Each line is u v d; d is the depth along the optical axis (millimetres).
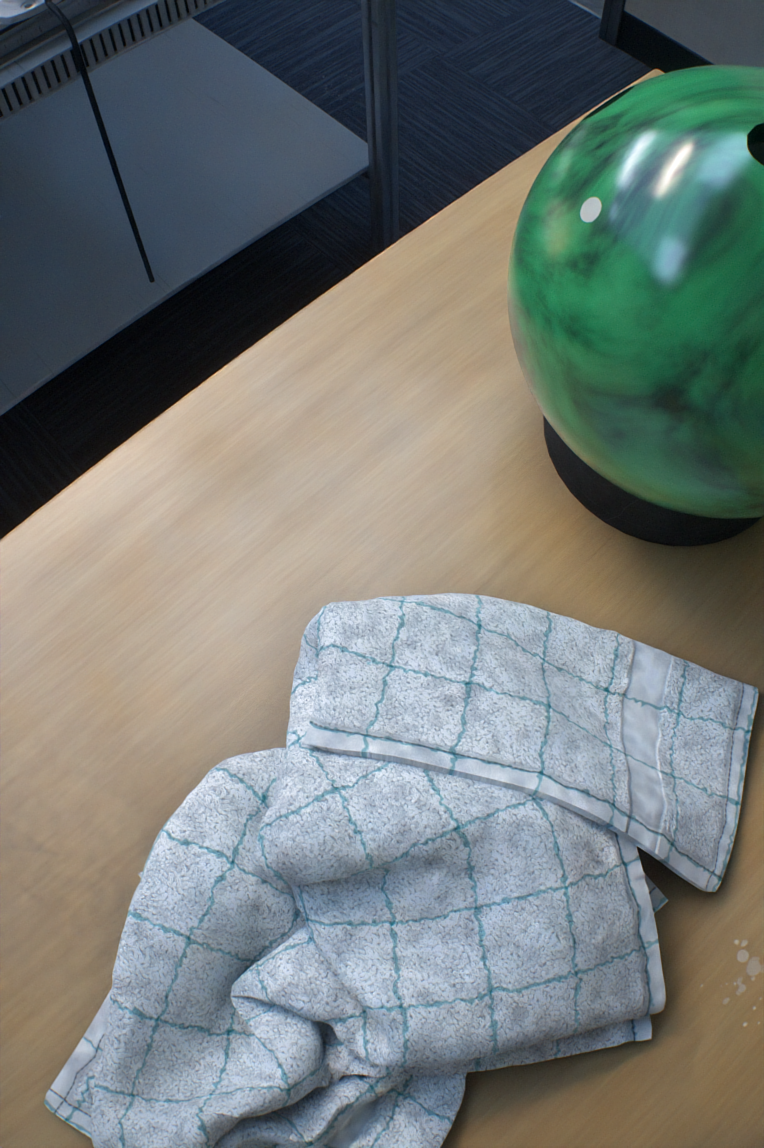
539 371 418
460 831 389
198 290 1743
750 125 339
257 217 1513
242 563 519
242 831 422
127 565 520
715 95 352
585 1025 389
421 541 523
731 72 365
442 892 393
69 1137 396
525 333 418
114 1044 378
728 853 440
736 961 426
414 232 618
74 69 952
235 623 505
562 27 2076
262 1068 388
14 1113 400
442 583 513
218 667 495
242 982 403
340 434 553
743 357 345
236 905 404
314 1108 387
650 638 497
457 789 401
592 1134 395
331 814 389
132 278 1465
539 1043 399
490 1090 406
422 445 549
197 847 411
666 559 516
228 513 532
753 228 332
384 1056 377
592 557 517
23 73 910
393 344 579
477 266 605
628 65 2015
